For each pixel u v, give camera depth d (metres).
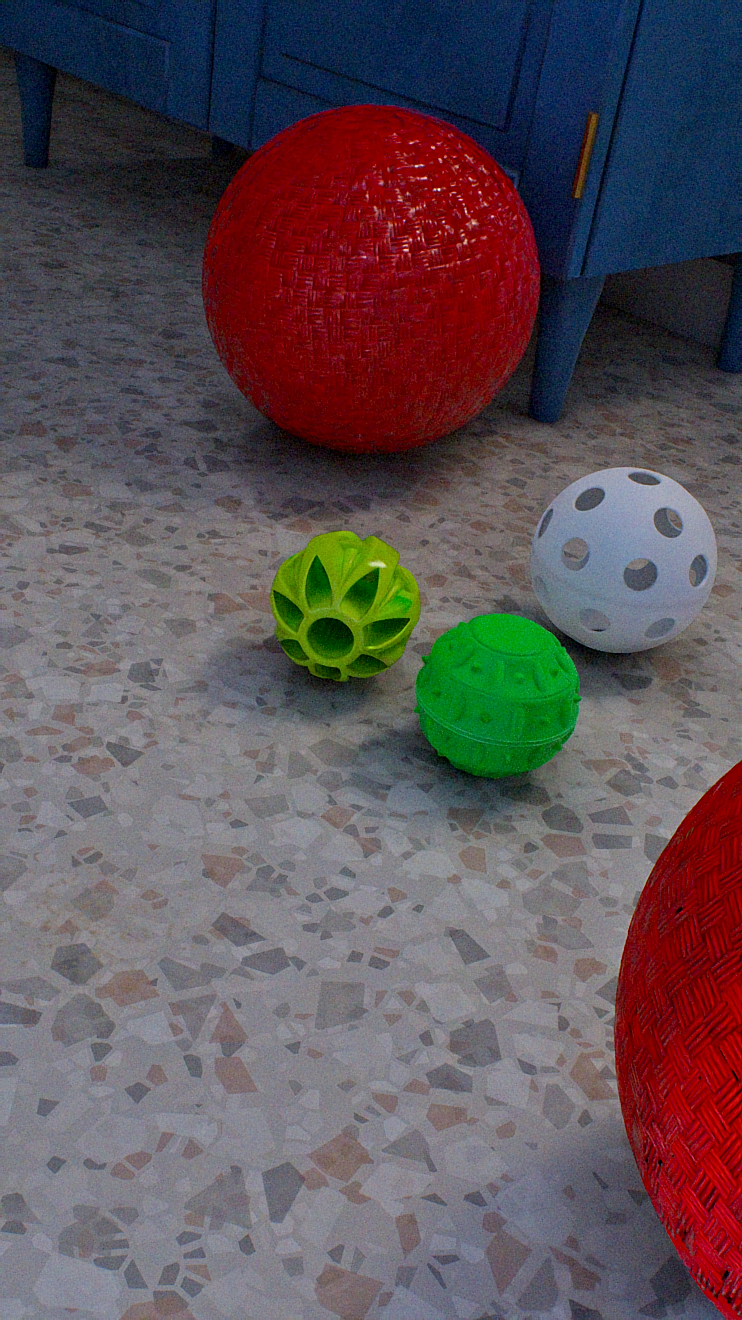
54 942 0.540
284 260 0.827
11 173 1.433
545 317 1.012
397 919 0.575
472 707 0.625
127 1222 0.443
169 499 0.867
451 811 0.639
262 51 1.098
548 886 0.604
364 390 0.850
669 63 0.902
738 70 0.953
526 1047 0.525
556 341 1.016
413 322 0.827
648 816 0.655
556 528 0.737
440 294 0.825
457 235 0.825
